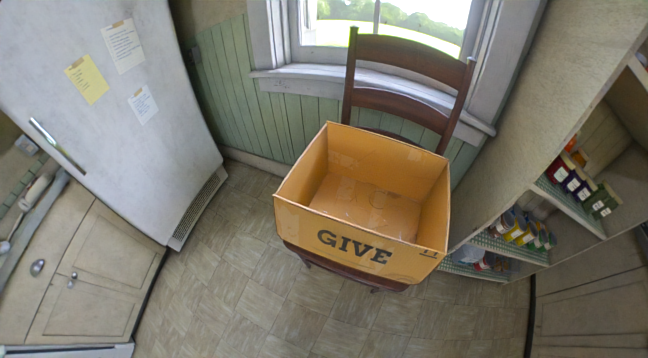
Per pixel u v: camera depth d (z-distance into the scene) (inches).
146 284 21.85
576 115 3.34
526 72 8.37
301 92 26.21
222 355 20.52
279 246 37.84
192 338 21.03
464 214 22.46
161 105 18.46
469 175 23.95
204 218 40.58
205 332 23.07
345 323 28.40
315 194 24.29
